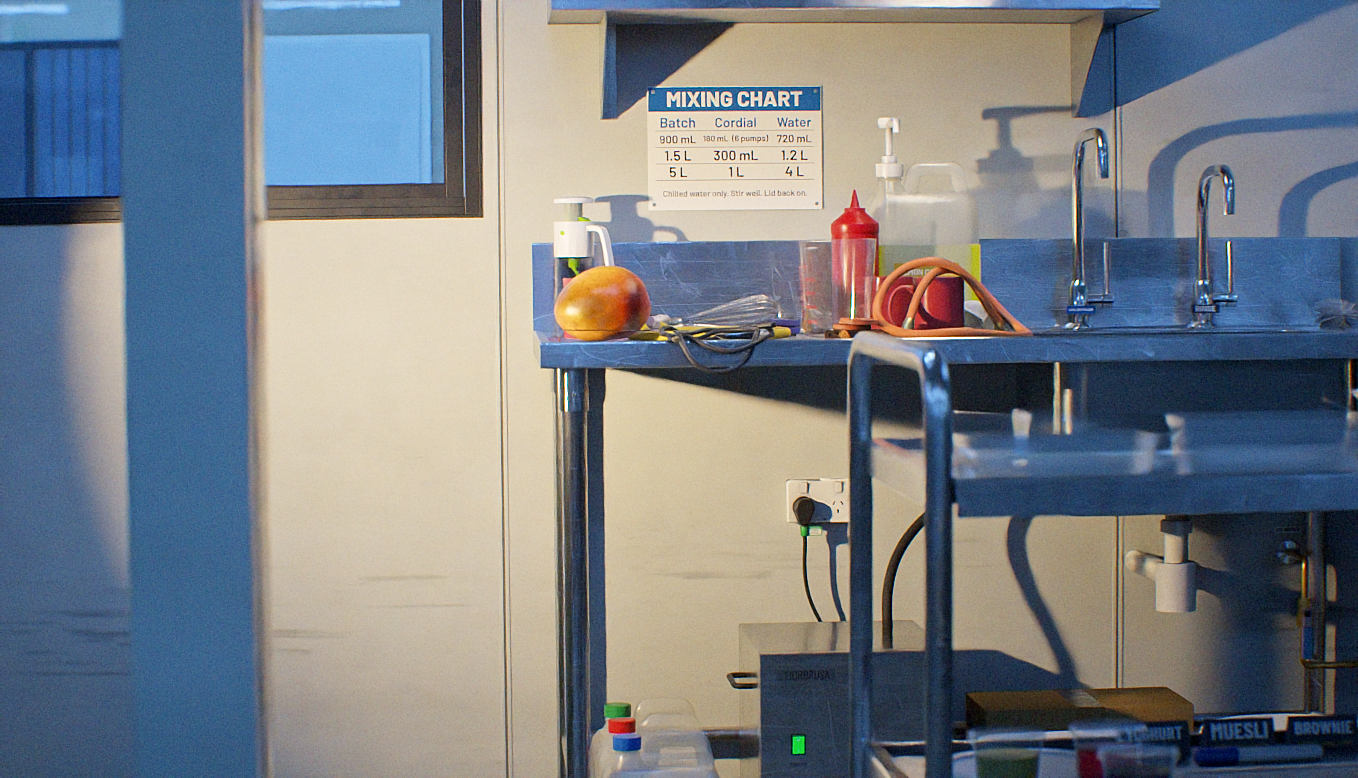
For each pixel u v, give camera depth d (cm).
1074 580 499.8
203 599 180.3
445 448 492.2
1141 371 442.6
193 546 180.1
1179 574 466.3
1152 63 496.5
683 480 494.9
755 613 496.7
